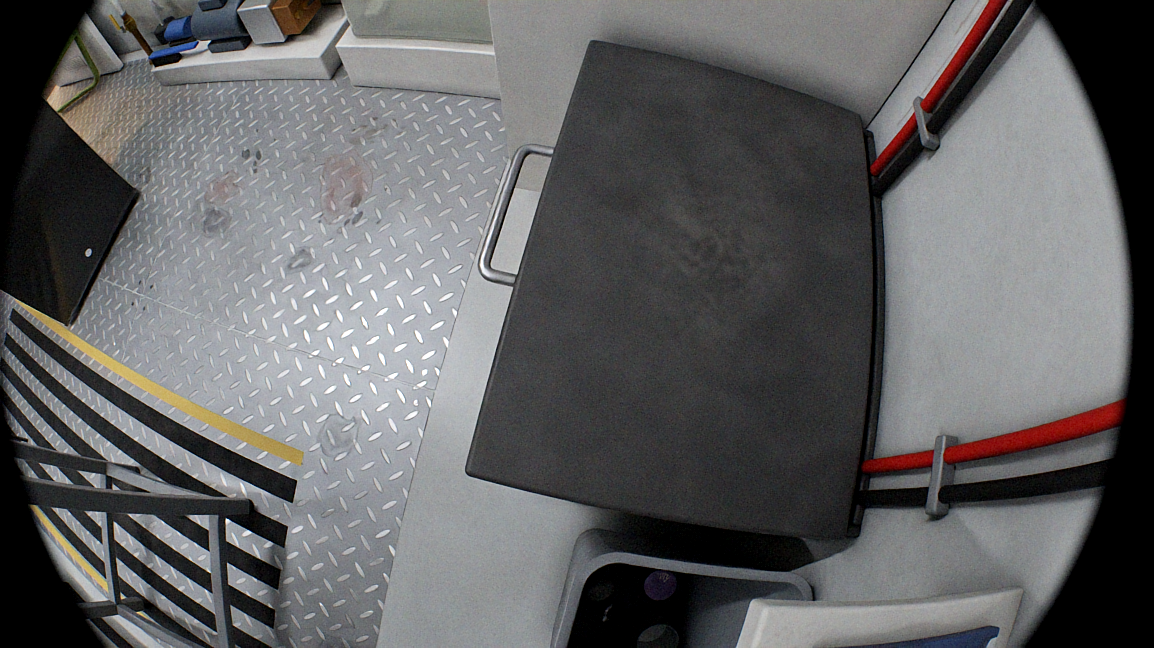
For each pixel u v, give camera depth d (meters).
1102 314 0.163
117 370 0.938
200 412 0.918
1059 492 0.162
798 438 0.415
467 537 0.868
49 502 0.320
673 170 0.492
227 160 1.112
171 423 0.907
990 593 0.173
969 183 0.335
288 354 0.963
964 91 0.316
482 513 0.883
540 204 0.479
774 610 0.179
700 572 0.445
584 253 0.464
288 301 0.997
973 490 0.247
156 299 0.996
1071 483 0.151
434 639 0.804
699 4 0.477
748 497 0.401
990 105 0.293
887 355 0.454
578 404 0.425
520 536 0.871
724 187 0.487
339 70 1.192
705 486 0.404
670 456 0.412
